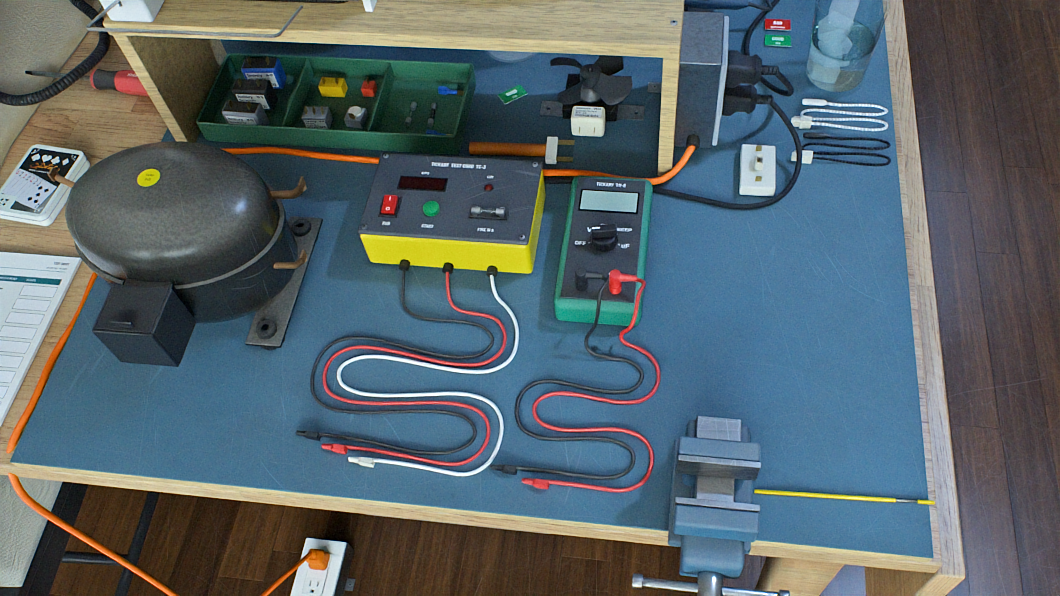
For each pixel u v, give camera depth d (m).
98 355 0.899
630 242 0.890
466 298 0.909
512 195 0.901
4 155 1.071
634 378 0.850
